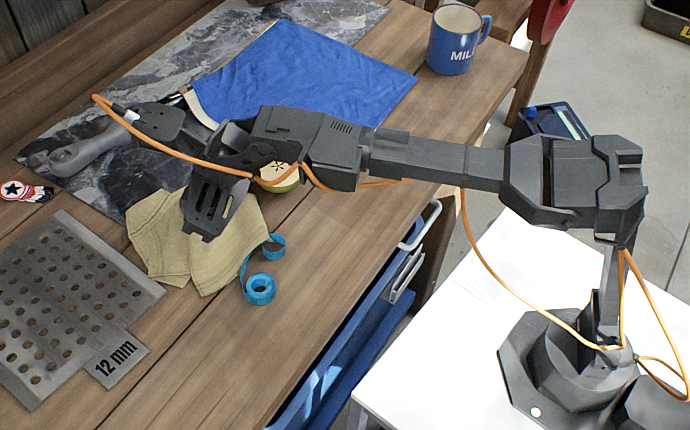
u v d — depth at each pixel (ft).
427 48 3.475
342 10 3.759
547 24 4.567
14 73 2.796
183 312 2.498
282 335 2.465
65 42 2.955
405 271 4.342
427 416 2.877
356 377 4.781
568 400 2.836
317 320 2.514
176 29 3.568
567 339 2.860
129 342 2.389
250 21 3.639
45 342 2.367
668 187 6.910
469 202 6.601
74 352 2.351
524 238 3.528
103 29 3.119
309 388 3.600
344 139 2.001
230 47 3.486
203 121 3.093
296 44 3.515
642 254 6.333
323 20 3.688
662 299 3.341
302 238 2.750
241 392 2.316
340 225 2.806
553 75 7.948
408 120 3.240
